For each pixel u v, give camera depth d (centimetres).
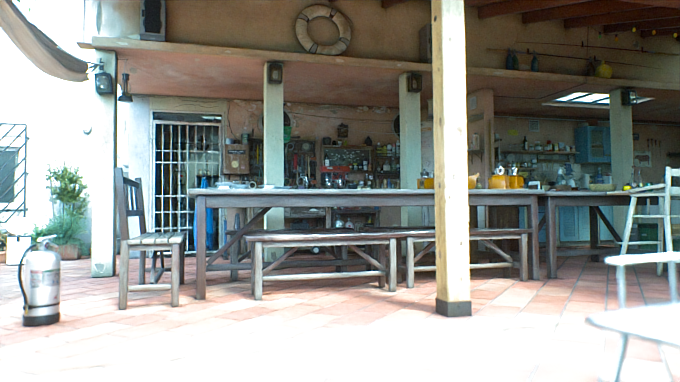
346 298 348.6
